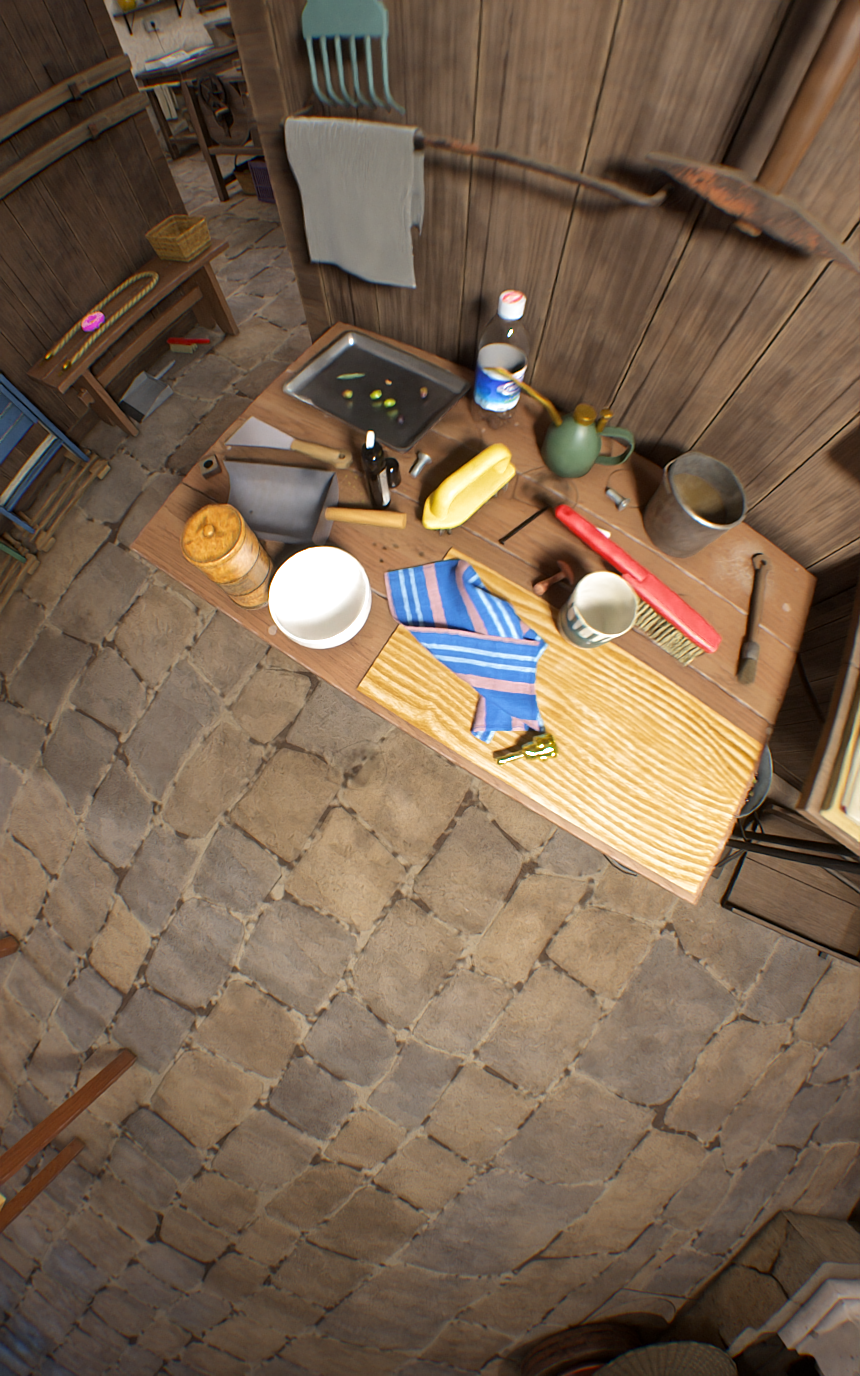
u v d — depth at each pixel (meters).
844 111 0.142
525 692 0.556
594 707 0.563
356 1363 0.800
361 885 1.306
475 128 0.319
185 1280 0.906
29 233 0.912
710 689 0.569
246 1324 0.850
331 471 0.643
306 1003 1.225
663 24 0.154
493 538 0.616
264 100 0.345
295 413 0.670
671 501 0.527
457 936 1.273
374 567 0.609
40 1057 1.135
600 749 0.552
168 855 1.323
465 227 0.452
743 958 1.219
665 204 0.306
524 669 0.562
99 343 1.252
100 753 1.393
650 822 0.531
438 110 0.311
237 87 1.409
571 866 1.308
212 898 1.295
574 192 0.346
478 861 1.318
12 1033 1.152
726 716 0.561
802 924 1.104
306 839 1.337
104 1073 1.007
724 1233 0.930
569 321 0.515
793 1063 1.107
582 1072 1.157
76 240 1.070
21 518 1.573
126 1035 1.179
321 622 0.580
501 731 0.558
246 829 1.345
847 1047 1.099
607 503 0.628
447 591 0.594
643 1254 0.936
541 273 0.468
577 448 0.575
